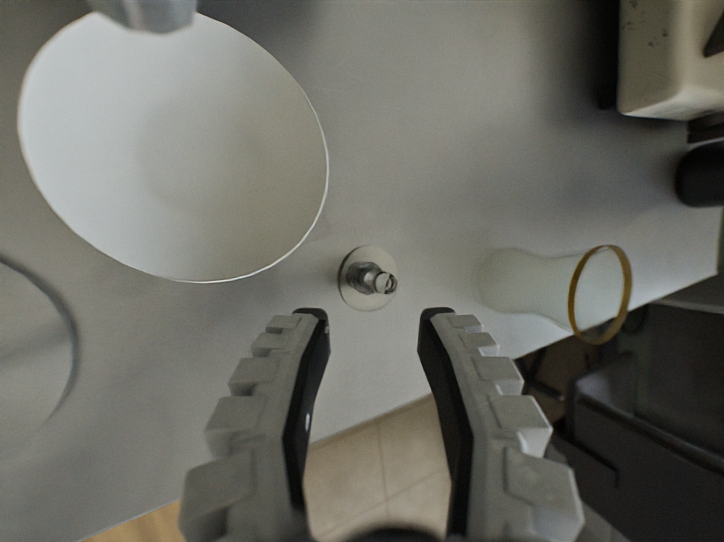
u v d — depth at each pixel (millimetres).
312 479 1147
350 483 1224
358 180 170
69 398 124
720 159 299
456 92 192
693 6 195
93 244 109
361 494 1254
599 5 244
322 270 166
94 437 130
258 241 139
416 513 1404
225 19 134
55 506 126
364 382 186
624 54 224
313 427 174
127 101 116
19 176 111
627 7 218
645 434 847
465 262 211
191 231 130
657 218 325
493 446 59
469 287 216
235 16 135
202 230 133
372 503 1285
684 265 368
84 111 109
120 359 131
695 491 739
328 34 154
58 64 101
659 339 1619
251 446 59
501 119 211
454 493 53
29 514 123
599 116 260
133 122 119
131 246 117
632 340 1774
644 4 209
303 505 51
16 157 110
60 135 105
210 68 125
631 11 216
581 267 144
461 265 210
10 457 118
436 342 93
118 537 245
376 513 1300
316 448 1140
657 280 341
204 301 142
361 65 163
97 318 126
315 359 92
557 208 249
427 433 1378
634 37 217
